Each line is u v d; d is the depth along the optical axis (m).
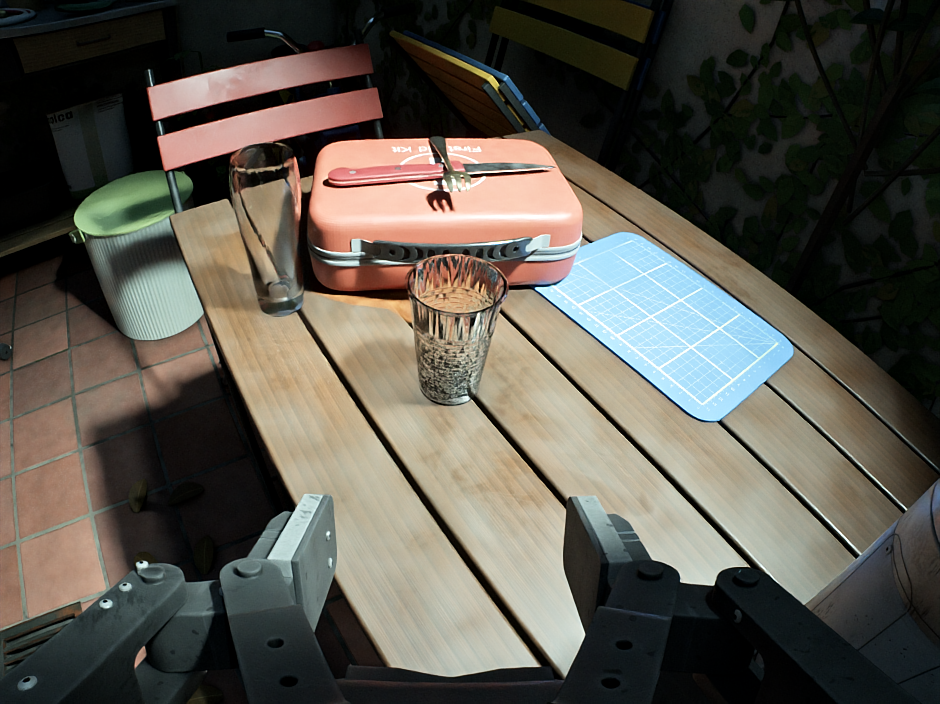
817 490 0.403
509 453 0.418
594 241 0.635
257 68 0.914
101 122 1.566
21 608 0.903
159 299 1.419
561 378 0.477
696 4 0.814
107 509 1.105
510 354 0.493
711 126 0.890
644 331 0.524
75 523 1.066
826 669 0.069
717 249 0.649
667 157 1.000
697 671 0.097
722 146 0.893
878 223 0.691
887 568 0.204
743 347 0.518
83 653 0.071
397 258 0.492
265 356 0.472
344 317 0.513
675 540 0.371
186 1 1.674
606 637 0.078
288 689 0.065
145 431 1.272
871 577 0.214
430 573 0.346
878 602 0.203
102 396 1.334
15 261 1.739
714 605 0.098
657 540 0.370
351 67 1.002
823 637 0.077
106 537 1.056
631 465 0.416
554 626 0.324
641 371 0.485
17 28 1.132
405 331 0.505
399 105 1.816
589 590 0.119
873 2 0.579
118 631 0.078
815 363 0.519
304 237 0.603
